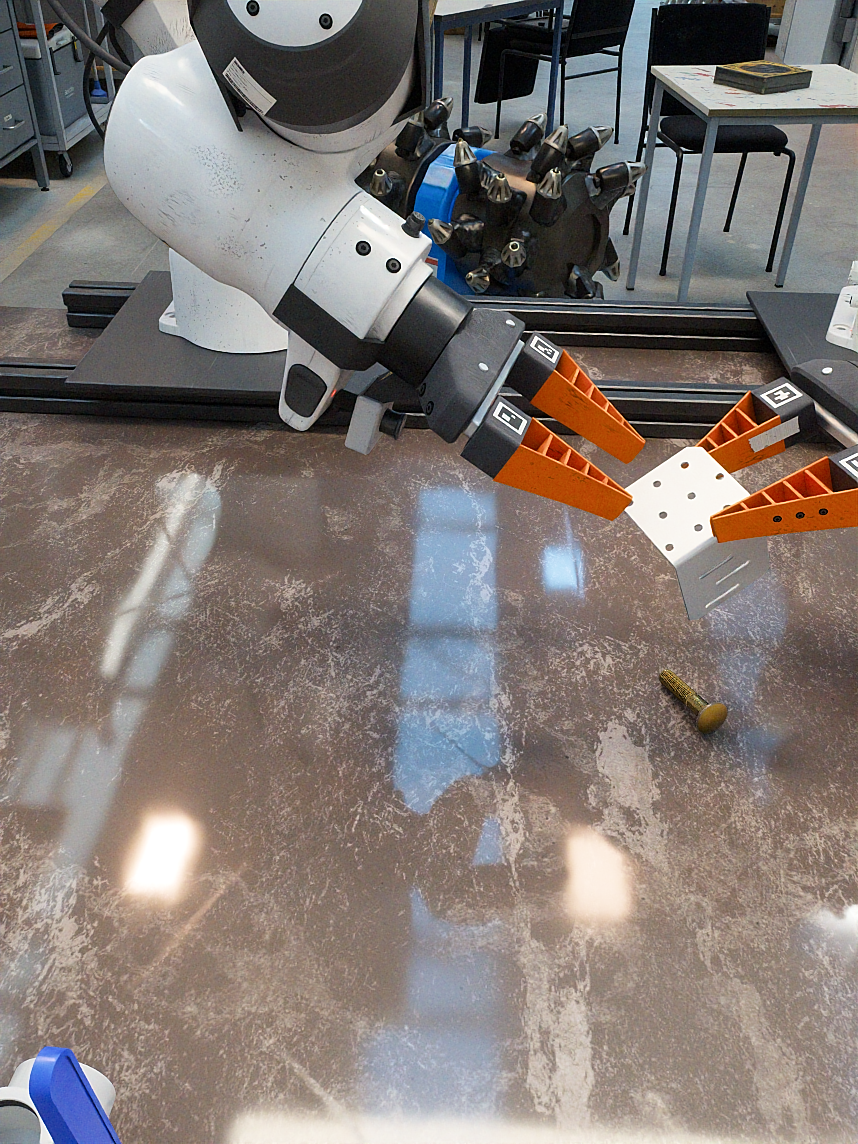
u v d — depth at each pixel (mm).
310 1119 452
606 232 2213
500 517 848
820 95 2941
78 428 957
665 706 668
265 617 735
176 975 506
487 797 602
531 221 2074
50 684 674
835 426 594
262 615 736
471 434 537
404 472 905
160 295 1107
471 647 712
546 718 656
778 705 671
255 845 570
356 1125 450
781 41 7389
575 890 550
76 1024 485
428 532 828
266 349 991
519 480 541
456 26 4093
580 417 620
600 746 637
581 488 551
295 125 469
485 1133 448
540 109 5996
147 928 527
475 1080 467
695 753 634
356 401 597
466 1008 495
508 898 545
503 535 827
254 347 987
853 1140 450
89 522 830
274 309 557
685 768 624
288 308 546
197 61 538
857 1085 470
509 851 570
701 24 3743
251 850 568
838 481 566
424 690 675
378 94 462
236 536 818
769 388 629
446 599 756
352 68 446
